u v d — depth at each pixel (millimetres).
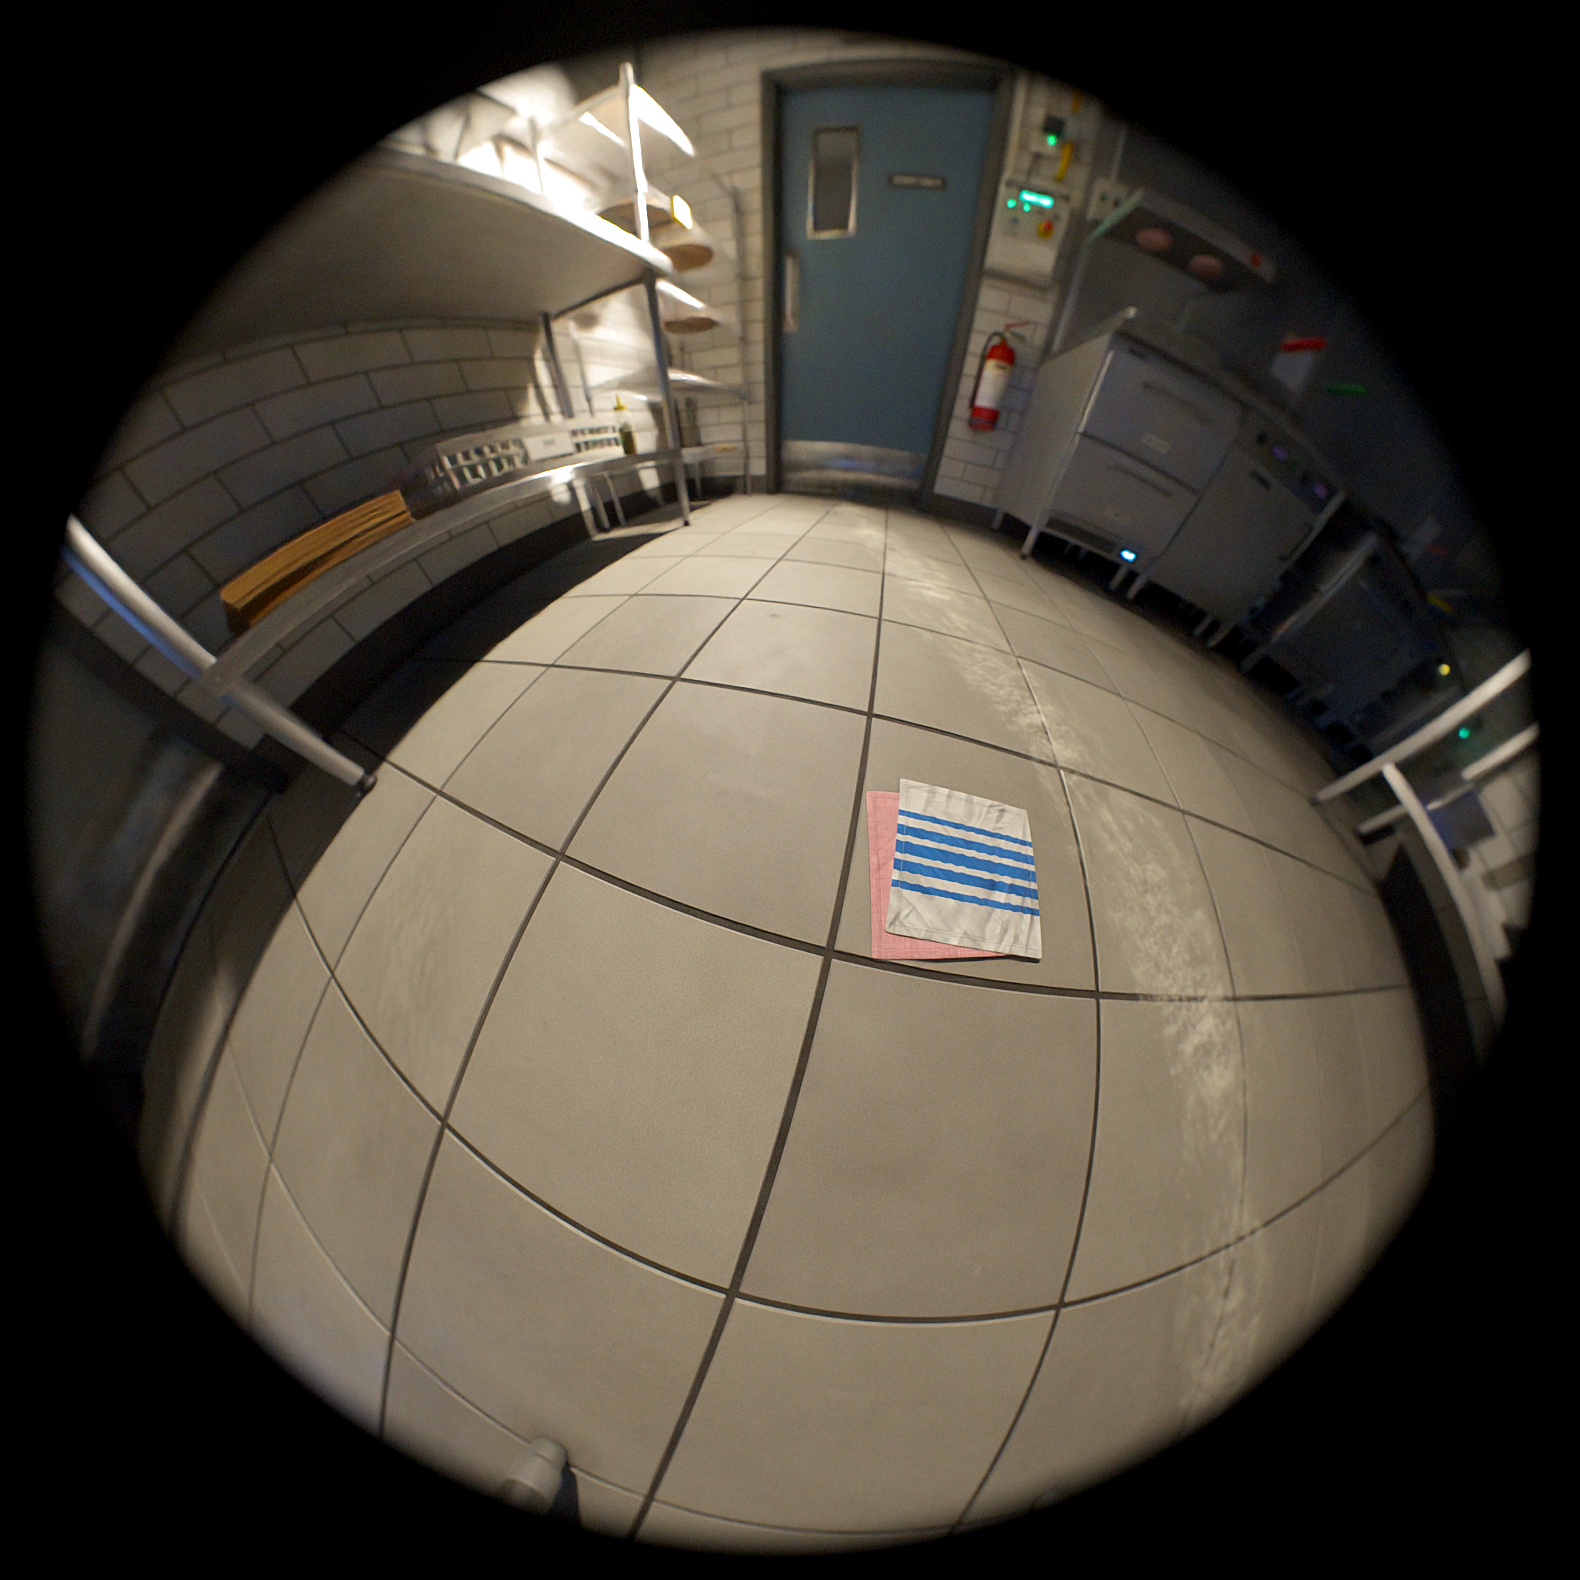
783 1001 214
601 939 234
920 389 879
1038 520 795
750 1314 75
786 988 219
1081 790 321
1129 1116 127
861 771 335
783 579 634
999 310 447
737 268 481
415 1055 152
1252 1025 128
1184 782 331
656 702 398
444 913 231
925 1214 118
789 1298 84
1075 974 207
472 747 362
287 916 185
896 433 1098
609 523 1135
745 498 1432
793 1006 212
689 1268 96
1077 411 461
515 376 437
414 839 275
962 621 551
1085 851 275
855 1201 128
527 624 577
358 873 241
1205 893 229
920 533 1013
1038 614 626
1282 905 194
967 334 578
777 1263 102
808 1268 99
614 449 595
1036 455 735
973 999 207
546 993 205
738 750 349
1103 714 412
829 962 231
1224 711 484
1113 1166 106
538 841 283
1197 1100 112
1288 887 205
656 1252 101
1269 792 321
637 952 231
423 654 571
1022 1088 162
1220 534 441
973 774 333
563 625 552
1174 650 668
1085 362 350
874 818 299
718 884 266
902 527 1054
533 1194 113
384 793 314
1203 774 343
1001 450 958
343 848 258
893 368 828
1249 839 265
